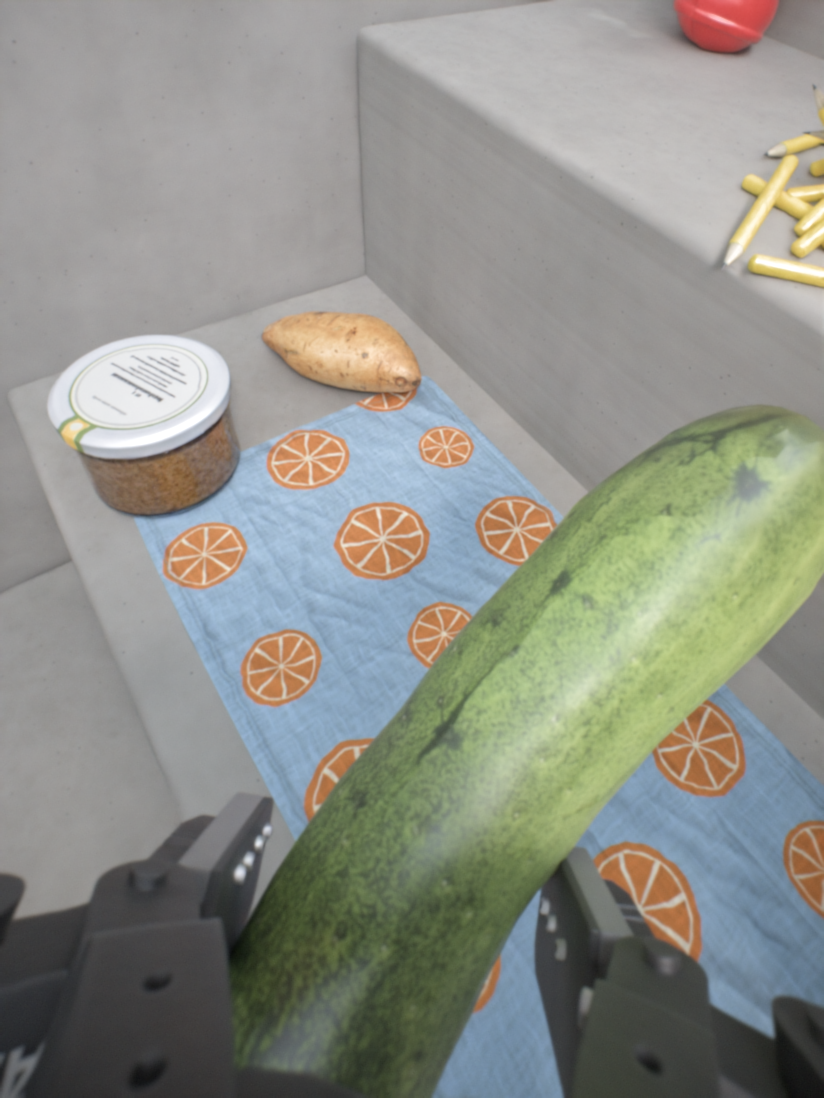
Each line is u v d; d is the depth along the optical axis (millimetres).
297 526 382
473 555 379
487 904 112
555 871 128
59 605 527
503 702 121
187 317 489
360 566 368
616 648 122
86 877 413
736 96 402
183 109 403
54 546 543
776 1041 90
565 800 118
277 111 437
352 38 438
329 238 520
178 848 114
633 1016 74
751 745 321
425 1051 107
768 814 301
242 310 513
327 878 111
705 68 430
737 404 301
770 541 131
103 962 69
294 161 465
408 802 115
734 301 282
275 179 465
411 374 422
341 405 451
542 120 355
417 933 106
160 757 298
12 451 470
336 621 345
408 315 521
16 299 411
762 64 445
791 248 281
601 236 327
